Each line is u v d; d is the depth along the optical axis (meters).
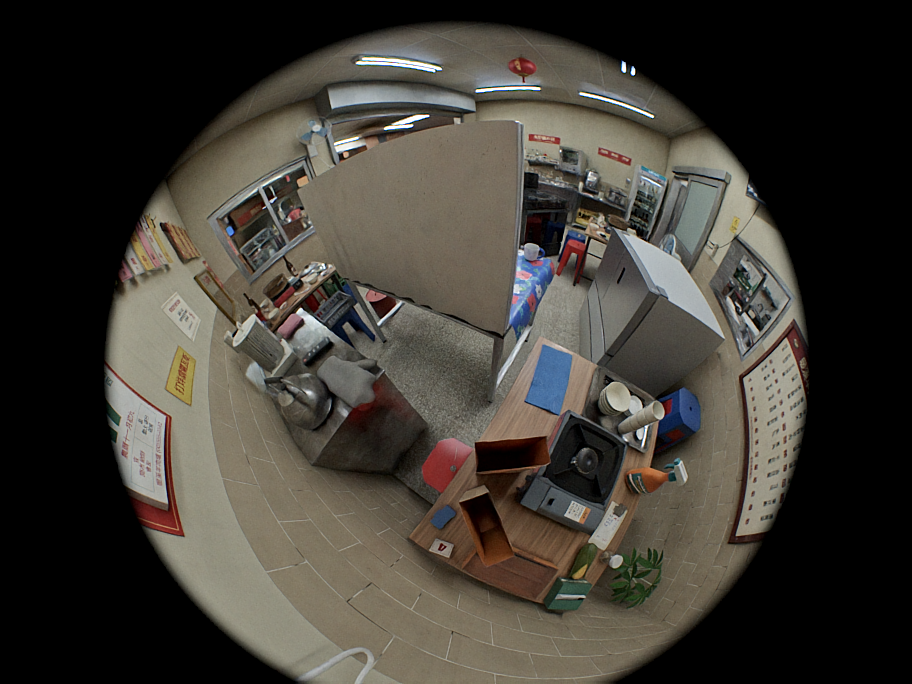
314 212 0.692
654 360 0.886
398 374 1.691
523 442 0.434
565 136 1.696
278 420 0.605
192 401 0.186
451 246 0.545
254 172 0.603
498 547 0.332
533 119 1.638
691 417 0.614
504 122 0.173
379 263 0.819
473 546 0.479
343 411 0.636
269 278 1.602
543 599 0.329
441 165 0.321
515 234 0.421
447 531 0.512
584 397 0.689
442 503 0.562
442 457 0.899
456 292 0.714
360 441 0.758
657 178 1.061
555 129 1.650
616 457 0.491
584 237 1.953
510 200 0.337
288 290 1.279
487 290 0.612
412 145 0.282
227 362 0.485
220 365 0.414
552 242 2.208
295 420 0.525
